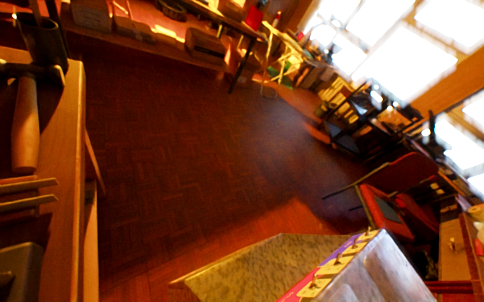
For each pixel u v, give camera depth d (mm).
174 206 981
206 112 1664
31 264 180
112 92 1256
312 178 1880
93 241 574
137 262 758
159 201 958
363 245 371
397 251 403
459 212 1222
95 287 516
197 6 1196
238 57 2059
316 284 273
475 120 2488
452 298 676
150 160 1080
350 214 1817
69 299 198
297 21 4575
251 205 1253
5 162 243
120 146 1039
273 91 2954
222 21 1399
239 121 1855
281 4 4330
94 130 1021
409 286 347
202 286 501
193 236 935
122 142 1061
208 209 1071
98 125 1052
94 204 635
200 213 1031
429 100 2772
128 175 961
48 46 333
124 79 1394
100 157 946
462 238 987
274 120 2289
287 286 438
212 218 1049
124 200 878
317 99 4128
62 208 243
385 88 1962
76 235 234
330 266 334
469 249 835
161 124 1299
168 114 1398
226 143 1532
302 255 657
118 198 870
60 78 335
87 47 1409
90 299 498
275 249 692
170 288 678
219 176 1270
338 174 2250
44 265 205
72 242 227
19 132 250
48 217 231
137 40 1462
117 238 774
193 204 1043
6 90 299
